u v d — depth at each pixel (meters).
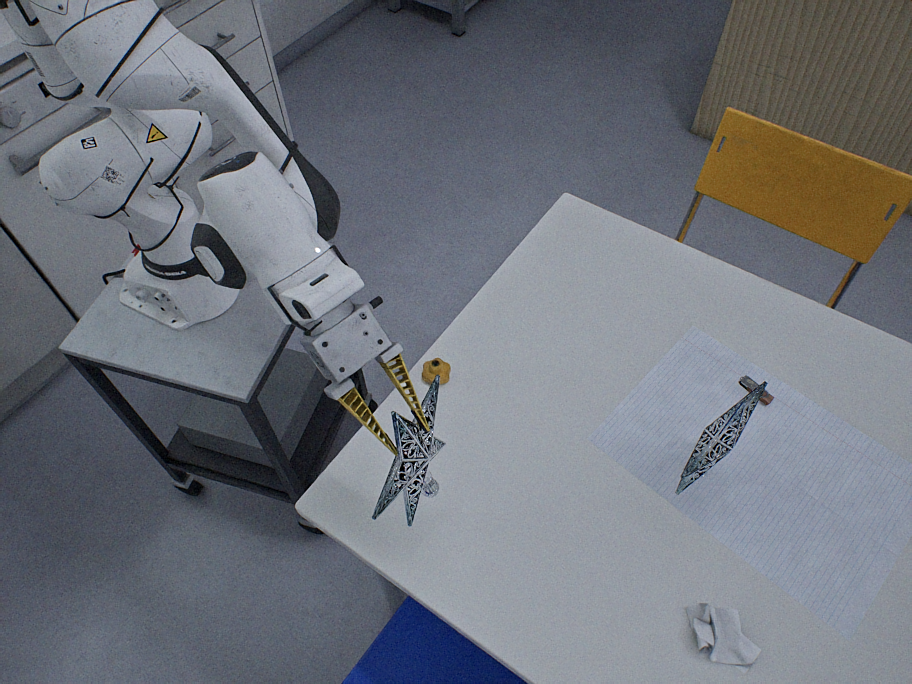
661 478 1.000
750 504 0.974
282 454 1.364
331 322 0.731
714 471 1.005
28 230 1.630
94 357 1.209
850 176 1.293
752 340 1.139
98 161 0.950
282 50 2.833
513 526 0.963
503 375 1.109
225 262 0.732
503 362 1.124
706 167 1.457
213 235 0.723
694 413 1.061
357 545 0.952
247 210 0.679
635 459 1.018
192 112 1.013
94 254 1.818
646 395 1.082
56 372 1.994
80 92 0.877
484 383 1.101
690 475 0.931
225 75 0.751
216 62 0.745
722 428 0.867
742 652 0.852
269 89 2.088
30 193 1.591
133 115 0.943
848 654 0.858
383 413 1.073
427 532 0.960
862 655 0.857
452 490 0.996
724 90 2.386
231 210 0.680
